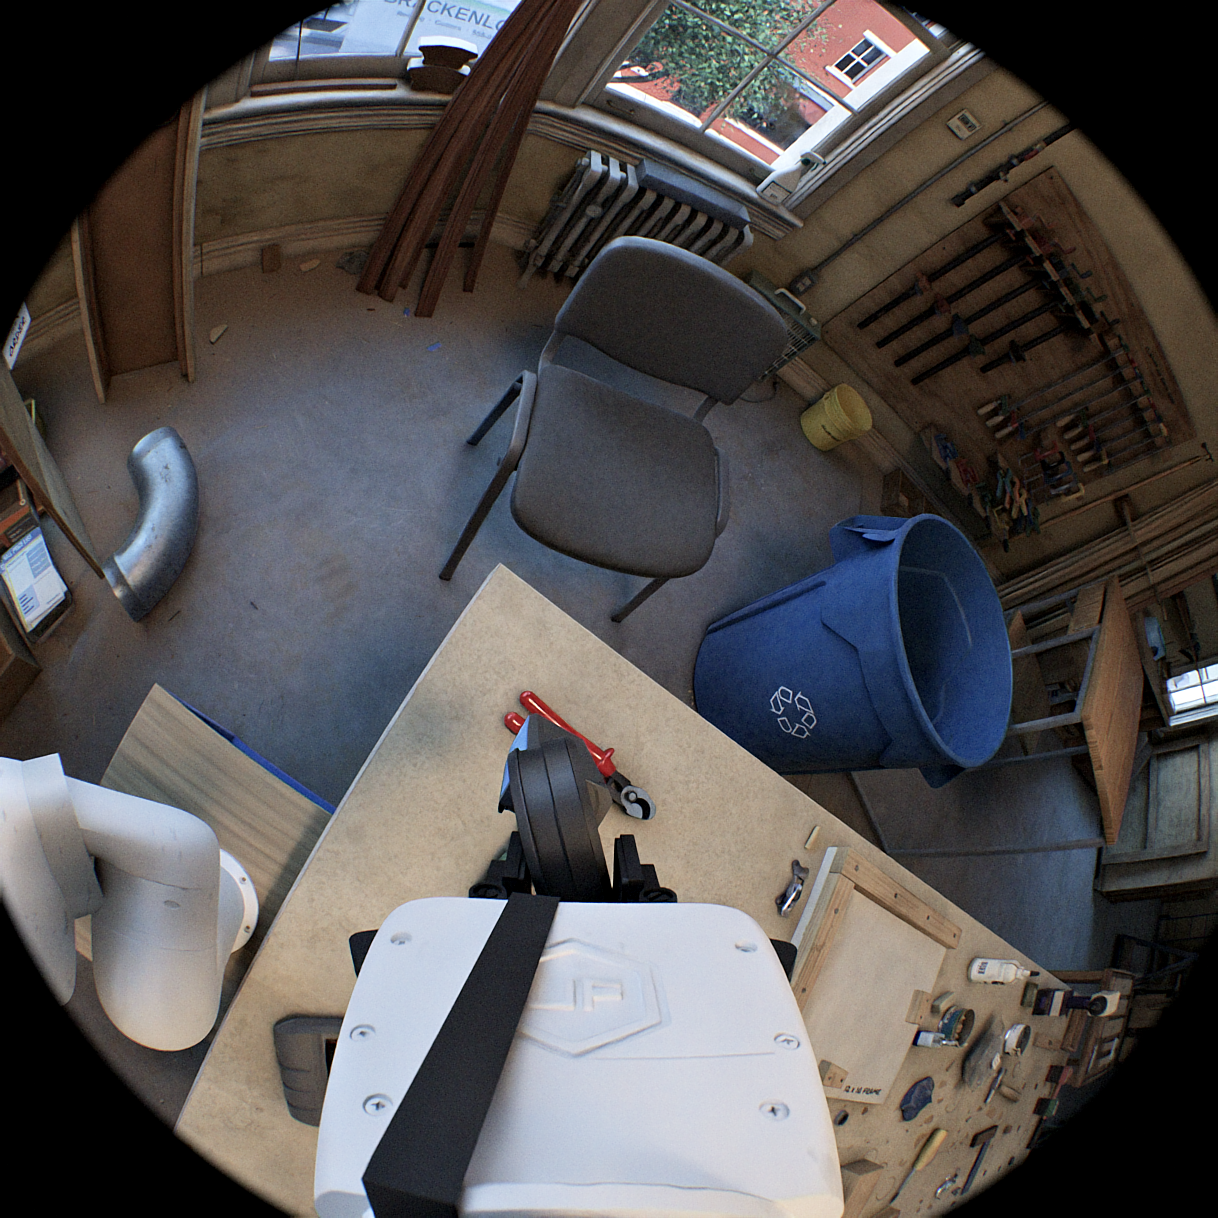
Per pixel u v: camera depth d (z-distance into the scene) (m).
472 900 0.143
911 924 0.815
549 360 1.275
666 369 1.323
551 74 1.169
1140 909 4.459
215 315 1.302
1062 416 1.849
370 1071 0.077
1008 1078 0.965
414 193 1.308
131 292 0.927
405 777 0.545
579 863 0.191
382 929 0.127
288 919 0.449
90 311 0.842
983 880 2.446
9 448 0.500
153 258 0.893
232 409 1.296
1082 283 1.417
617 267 1.051
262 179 1.095
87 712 0.959
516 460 1.148
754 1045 0.092
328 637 1.323
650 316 1.183
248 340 1.347
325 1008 0.437
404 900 0.511
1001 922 2.492
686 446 1.372
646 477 1.297
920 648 1.668
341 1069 0.077
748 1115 0.073
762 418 2.316
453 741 0.578
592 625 1.691
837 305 2.062
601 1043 0.091
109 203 0.678
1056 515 2.417
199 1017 0.244
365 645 1.365
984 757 1.223
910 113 1.209
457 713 0.588
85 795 0.230
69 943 0.194
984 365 1.959
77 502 1.022
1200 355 1.299
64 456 1.008
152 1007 0.217
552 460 1.172
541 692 0.639
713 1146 0.066
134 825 0.246
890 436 2.526
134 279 0.903
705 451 1.392
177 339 1.090
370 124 1.098
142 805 0.270
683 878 0.666
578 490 1.203
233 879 0.489
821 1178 0.058
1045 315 1.622
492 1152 0.063
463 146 1.204
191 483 1.099
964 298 1.756
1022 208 1.318
